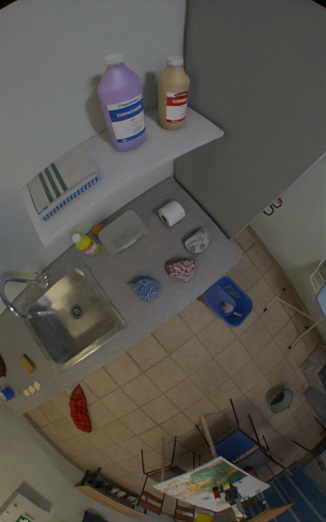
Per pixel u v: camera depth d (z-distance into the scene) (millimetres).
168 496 1253
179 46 235
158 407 1561
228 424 1516
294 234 1268
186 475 789
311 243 1142
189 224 893
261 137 350
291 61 117
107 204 805
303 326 1689
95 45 157
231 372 1623
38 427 1431
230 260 868
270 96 232
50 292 866
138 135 372
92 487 948
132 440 1478
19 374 757
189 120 432
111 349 800
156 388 1598
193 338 1680
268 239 1635
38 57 114
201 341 1676
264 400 1558
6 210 410
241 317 1509
